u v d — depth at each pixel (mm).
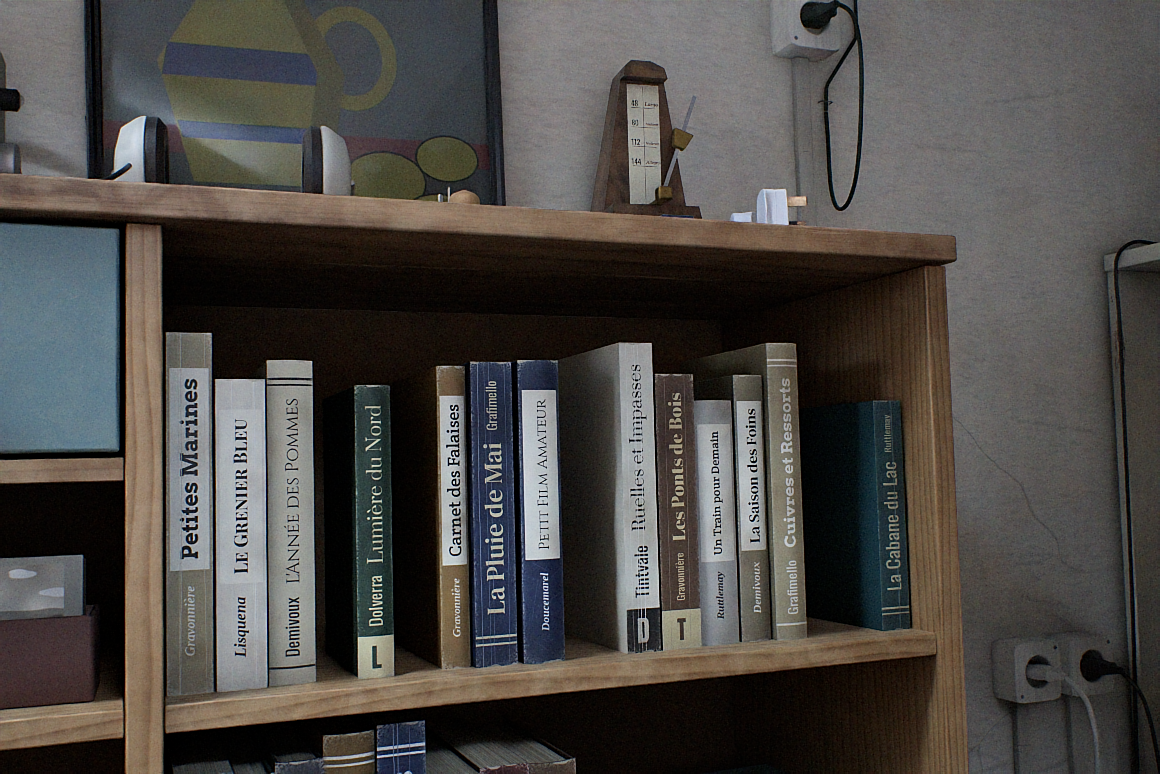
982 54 1472
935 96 1439
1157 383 1508
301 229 762
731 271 968
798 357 1133
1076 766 1435
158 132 809
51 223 726
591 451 940
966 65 1461
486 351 1174
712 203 1309
